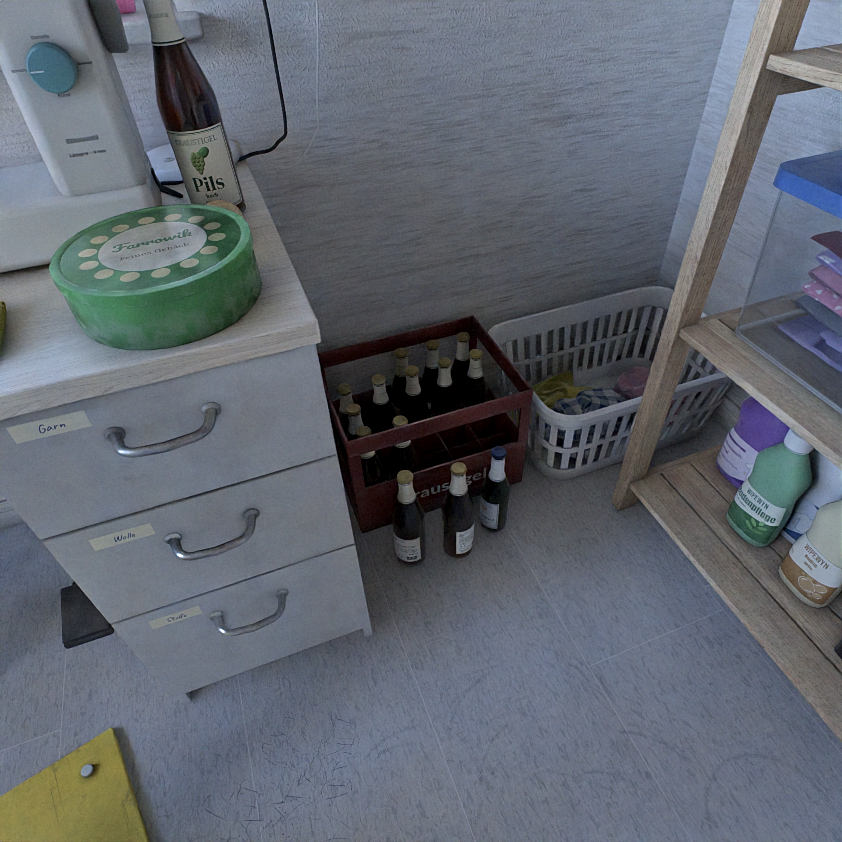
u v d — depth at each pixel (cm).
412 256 129.5
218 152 71.3
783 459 101.4
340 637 114.0
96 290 53.0
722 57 124.2
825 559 98.0
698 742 98.6
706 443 147.8
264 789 95.6
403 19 99.5
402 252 128.0
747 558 112.2
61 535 68.6
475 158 120.1
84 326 57.2
